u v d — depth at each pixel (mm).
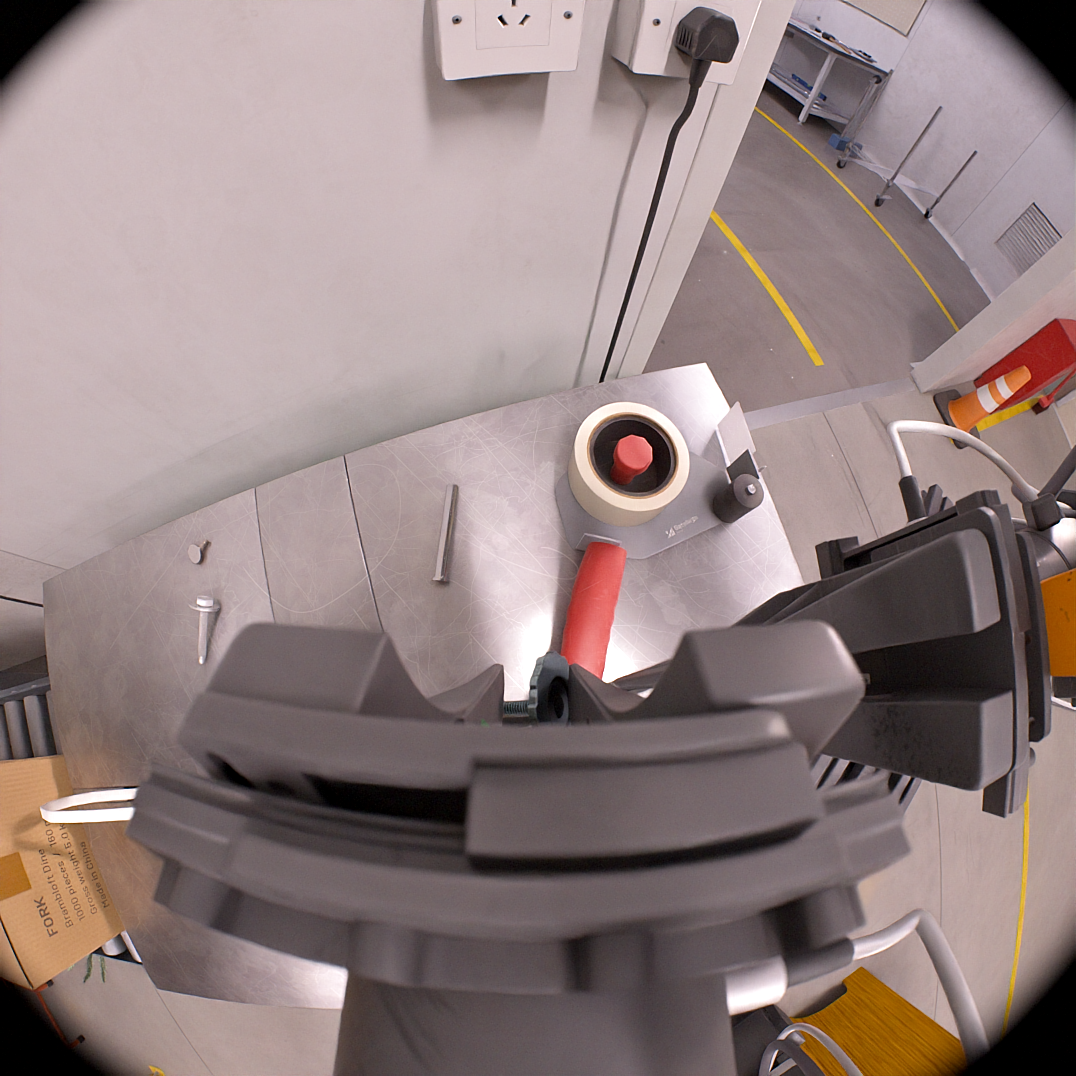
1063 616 53
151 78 112
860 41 1413
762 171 1758
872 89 1621
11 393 243
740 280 1471
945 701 65
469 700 95
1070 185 768
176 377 374
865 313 1496
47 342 233
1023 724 50
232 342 373
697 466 429
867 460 1295
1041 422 1478
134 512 559
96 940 226
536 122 261
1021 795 51
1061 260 558
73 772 307
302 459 643
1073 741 1000
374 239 333
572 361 641
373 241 335
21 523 411
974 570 61
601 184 340
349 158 246
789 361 1378
